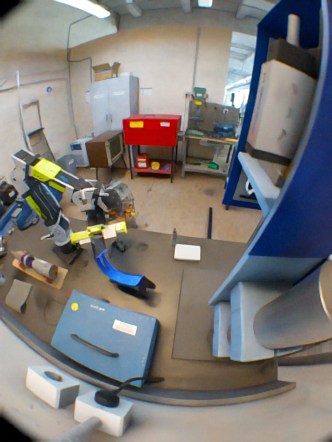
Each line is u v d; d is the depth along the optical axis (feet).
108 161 6.814
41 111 5.056
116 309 1.103
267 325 0.414
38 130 5.100
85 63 5.248
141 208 6.797
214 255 2.028
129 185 8.095
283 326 0.335
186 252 1.969
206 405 0.553
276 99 0.228
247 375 0.909
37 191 1.174
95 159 6.623
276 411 0.284
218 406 0.539
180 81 6.560
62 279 1.469
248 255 0.535
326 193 0.298
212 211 7.009
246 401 0.542
